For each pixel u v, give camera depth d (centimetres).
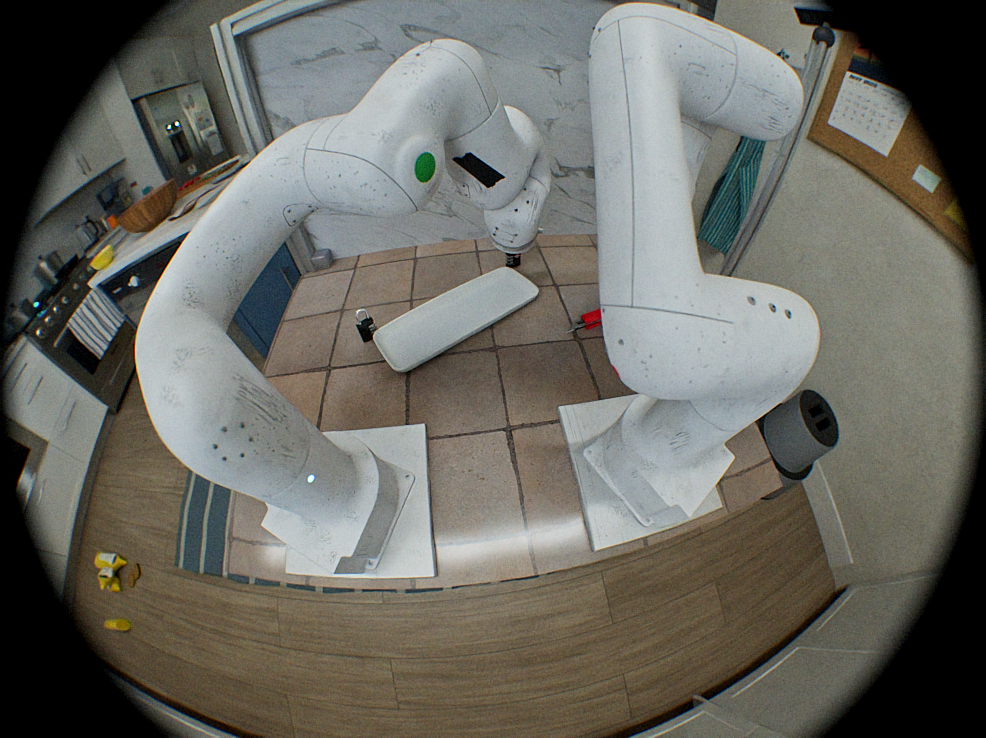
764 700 33.0
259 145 37.2
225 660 56.0
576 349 49.0
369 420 41.6
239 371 13.7
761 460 36.2
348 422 41.3
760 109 11.1
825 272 79.0
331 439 30.6
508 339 50.3
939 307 30.5
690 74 10.5
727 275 38.8
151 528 80.4
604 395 43.9
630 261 13.6
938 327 31.8
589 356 48.2
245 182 16.7
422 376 46.1
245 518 31.7
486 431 40.8
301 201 20.0
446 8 27.9
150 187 131.5
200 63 126.3
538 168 33.5
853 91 32.9
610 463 33.9
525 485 36.5
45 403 54.4
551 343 49.8
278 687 55.3
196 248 15.6
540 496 35.6
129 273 60.2
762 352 13.0
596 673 66.4
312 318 54.1
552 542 32.3
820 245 78.1
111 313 106.0
